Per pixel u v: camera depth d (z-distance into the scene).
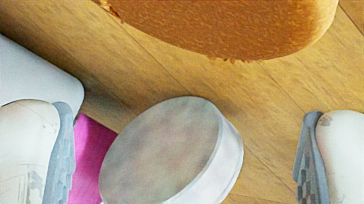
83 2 0.274
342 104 0.254
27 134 0.148
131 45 0.285
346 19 0.215
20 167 0.145
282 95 0.267
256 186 0.346
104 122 0.362
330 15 0.187
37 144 0.147
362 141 0.151
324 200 0.144
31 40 0.321
